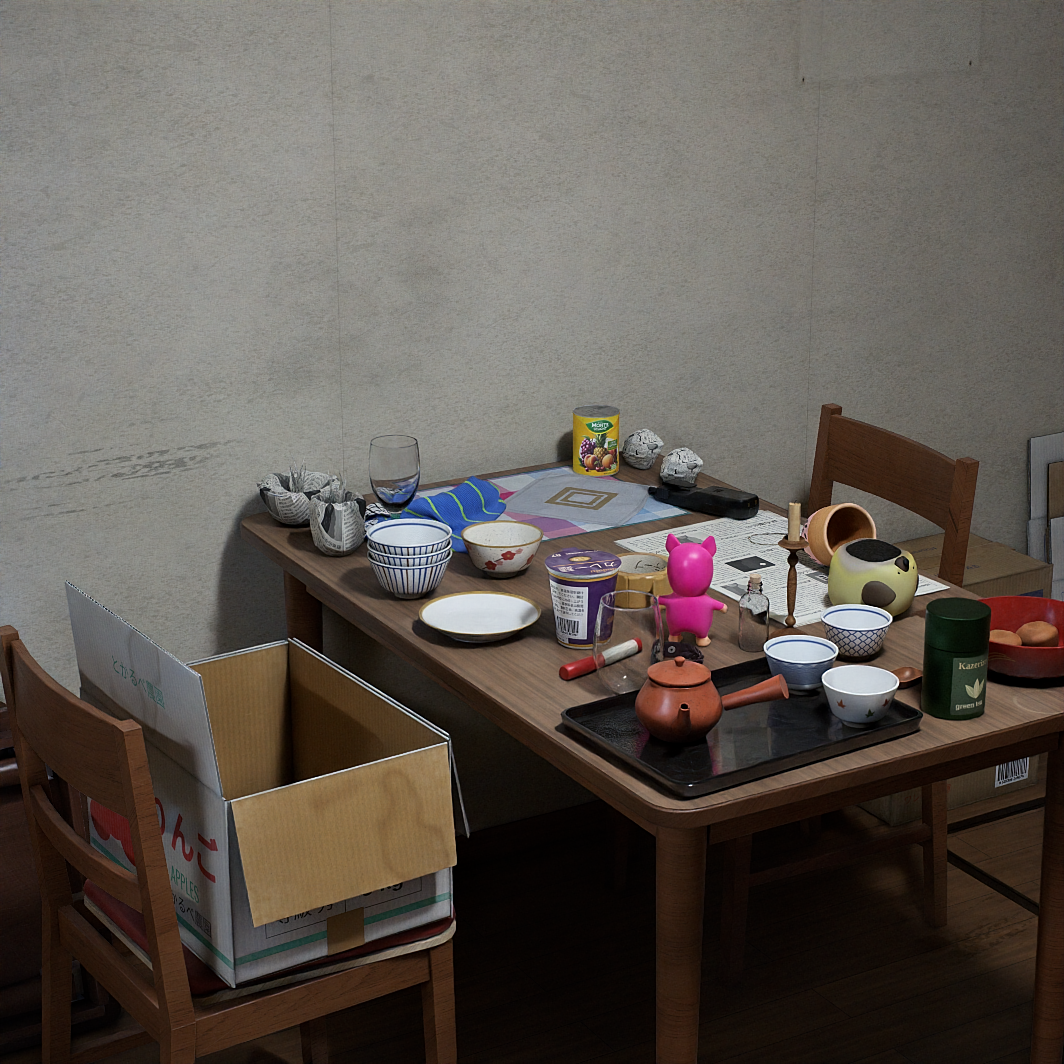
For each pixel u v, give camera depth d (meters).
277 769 3.112
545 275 3.685
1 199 3.194
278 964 2.691
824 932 3.704
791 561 2.944
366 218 3.492
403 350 3.589
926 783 2.779
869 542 3.080
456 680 2.877
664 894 2.615
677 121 3.732
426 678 3.785
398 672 3.753
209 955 2.704
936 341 4.150
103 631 2.769
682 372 3.878
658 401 3.869
